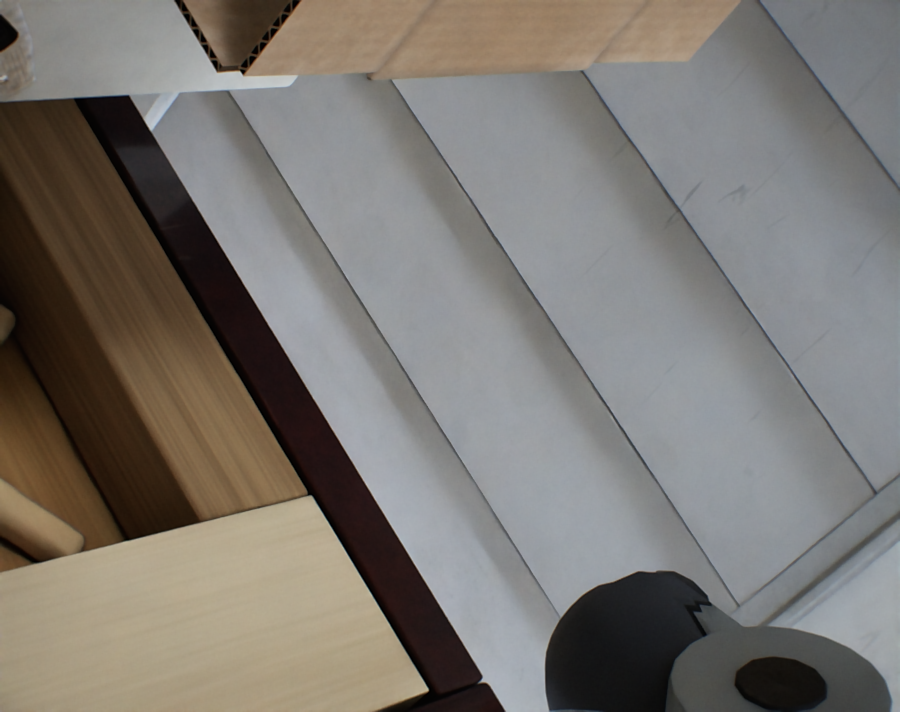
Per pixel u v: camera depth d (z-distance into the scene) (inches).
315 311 95.05
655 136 81.69
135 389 40.41
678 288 81.91
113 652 36.26
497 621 90.28
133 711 35.73
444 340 90.19
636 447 84.23
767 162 78.53
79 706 35.15
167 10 40.90
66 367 41.45
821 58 76.45
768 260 79.06
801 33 76.86
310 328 95.39
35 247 41.61
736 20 78.60
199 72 43.55
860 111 75.69
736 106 79.10
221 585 38.63
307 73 32.17
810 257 77.84
